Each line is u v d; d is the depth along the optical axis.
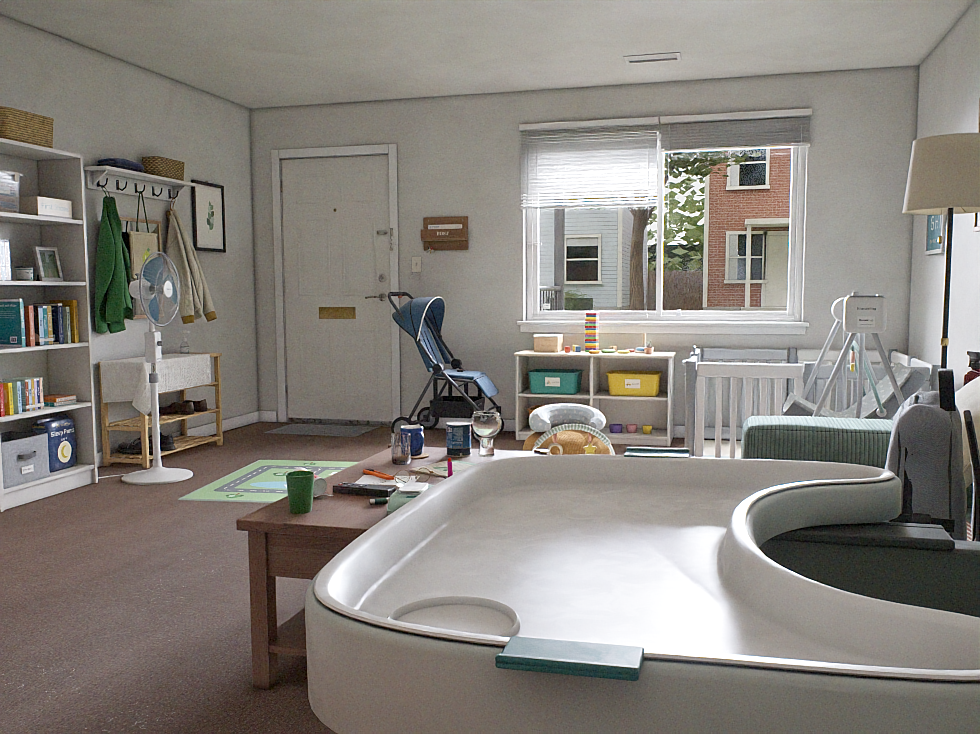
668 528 0.741
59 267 4.583
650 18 4.521
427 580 0.618
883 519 0.776
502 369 6.382
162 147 5.691
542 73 5.658
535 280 6.364
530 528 0.749
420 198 6.426
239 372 6.648
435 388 6.001
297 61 5.336
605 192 6.048
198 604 2.883
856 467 0.837
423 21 4.554
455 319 6.441
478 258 6.353
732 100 5.805
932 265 5.035
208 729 2.060
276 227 6.730
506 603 0.569
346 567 0.566
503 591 0.592
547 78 5.792
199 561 3.343
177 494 4.450
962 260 4.395
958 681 0.385
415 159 6.409
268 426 6.677
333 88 6.051
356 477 2.714
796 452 2.743
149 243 5.468
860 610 0.475
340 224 6.614
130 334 5.422
